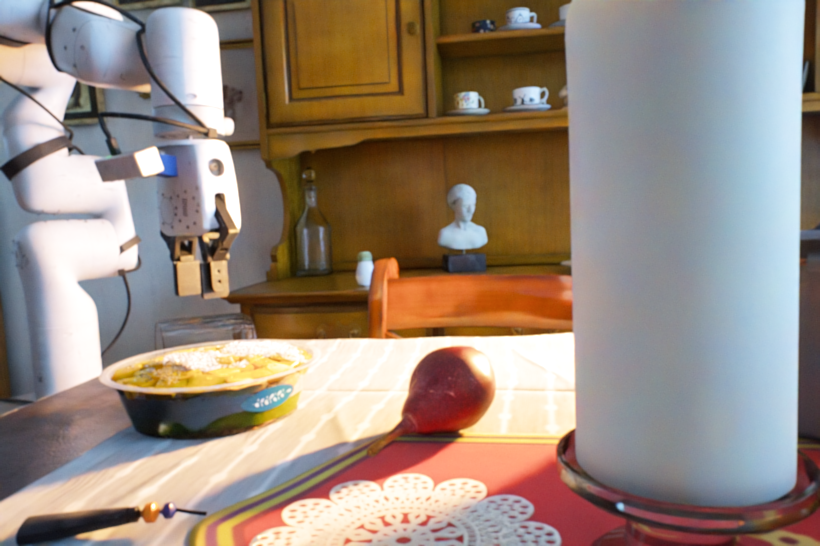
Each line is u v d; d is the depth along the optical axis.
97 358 0.984
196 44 0.662
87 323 0.962
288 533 0.333
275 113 1.543
